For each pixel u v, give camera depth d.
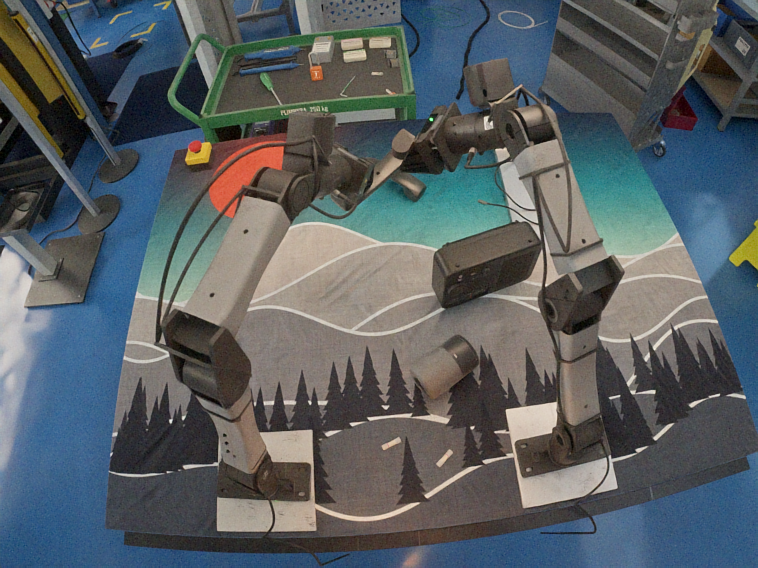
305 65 1.475
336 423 0.864
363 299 1.009
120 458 0.822
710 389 0.852
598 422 0.689
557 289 0.565
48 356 1.803
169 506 0.774
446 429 0.850
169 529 0.749
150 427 0.861
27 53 2.017
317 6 2.546
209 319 0.477
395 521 0.762
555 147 0.541
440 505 0.774
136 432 0.854
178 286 0.497
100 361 1.789
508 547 1.376
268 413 0.877
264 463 0.690
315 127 0.580
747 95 2.503
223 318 0.482
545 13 3.280
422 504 0.776
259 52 1.506
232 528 0.748
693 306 0.963
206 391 0.511
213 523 0.759
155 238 1.130
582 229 0.539
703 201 2.157
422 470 0.810
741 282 1.879
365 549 0.738
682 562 1.276
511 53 2.911
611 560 1.315
